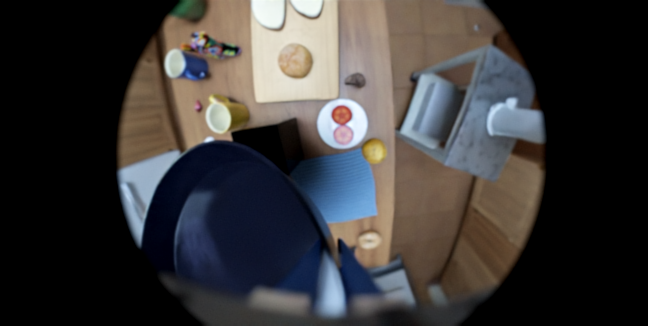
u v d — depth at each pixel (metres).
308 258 0.089
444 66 0.639
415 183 1.304
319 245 0.114
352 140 0.438
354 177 0.488
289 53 0.323
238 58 0.397
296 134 0.427
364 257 0.605
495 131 0.446
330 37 0.352
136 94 0.843
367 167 0.475
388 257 0.599
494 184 0.947
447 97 0.781
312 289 0.062
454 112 0.803
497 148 0.480
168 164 1.132
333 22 0.339
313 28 0.347
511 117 0.363
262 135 0.321
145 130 0.930
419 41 0.958
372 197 0.507
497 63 0.389
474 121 0.459
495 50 0.377
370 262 0.614
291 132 0.391
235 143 0.161
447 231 1.461
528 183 0.667
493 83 0.412
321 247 0.115
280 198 0.192
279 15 0.326
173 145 1.191
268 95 0.407
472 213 1.190
